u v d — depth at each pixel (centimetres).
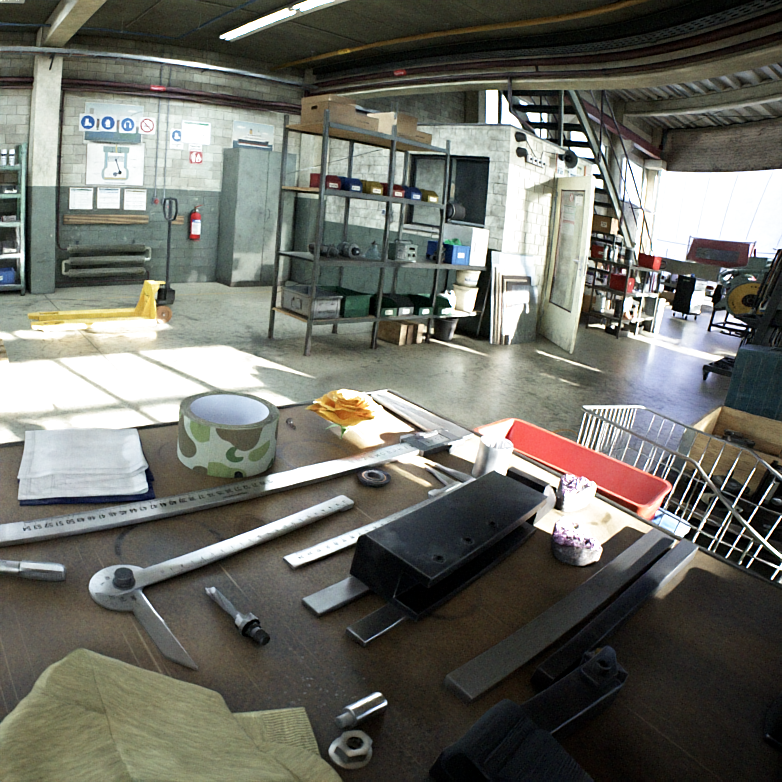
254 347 473.9
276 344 487.2
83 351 436.8
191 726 26.7
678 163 1322.4
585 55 359.1
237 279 762.1
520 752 18.9
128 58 603.1
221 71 662.2
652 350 577.3
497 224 535.4
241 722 27.4
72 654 31.7
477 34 455.8
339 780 22.8
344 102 411.2
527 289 548.3
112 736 25.3
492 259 528.0
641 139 1247.5
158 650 33.5
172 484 55.5
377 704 27.2
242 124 744.6
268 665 32.5
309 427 71.1
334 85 705.2
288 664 32.6
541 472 58.8
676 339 674.0
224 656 33.3
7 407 318.7
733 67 289.6
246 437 56.3
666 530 43.5
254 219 746.6
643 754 22.9
